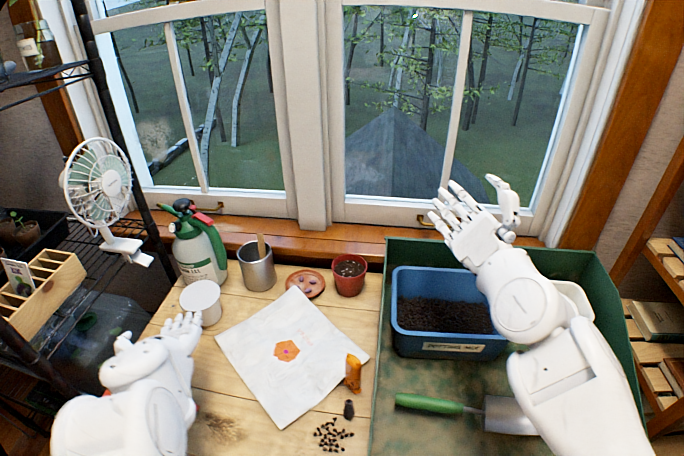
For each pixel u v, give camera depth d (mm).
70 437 214
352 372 560
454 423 542
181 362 371
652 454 208
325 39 637
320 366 636
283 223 923
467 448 503
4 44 634
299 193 829
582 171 658
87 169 551
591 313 619
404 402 540
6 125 785
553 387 275
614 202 658
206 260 762
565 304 324
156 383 265
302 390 604
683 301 544
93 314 777
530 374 295
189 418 314
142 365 286
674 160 562
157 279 1088
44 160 845
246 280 804
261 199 912
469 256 445
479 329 683
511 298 336
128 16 646
